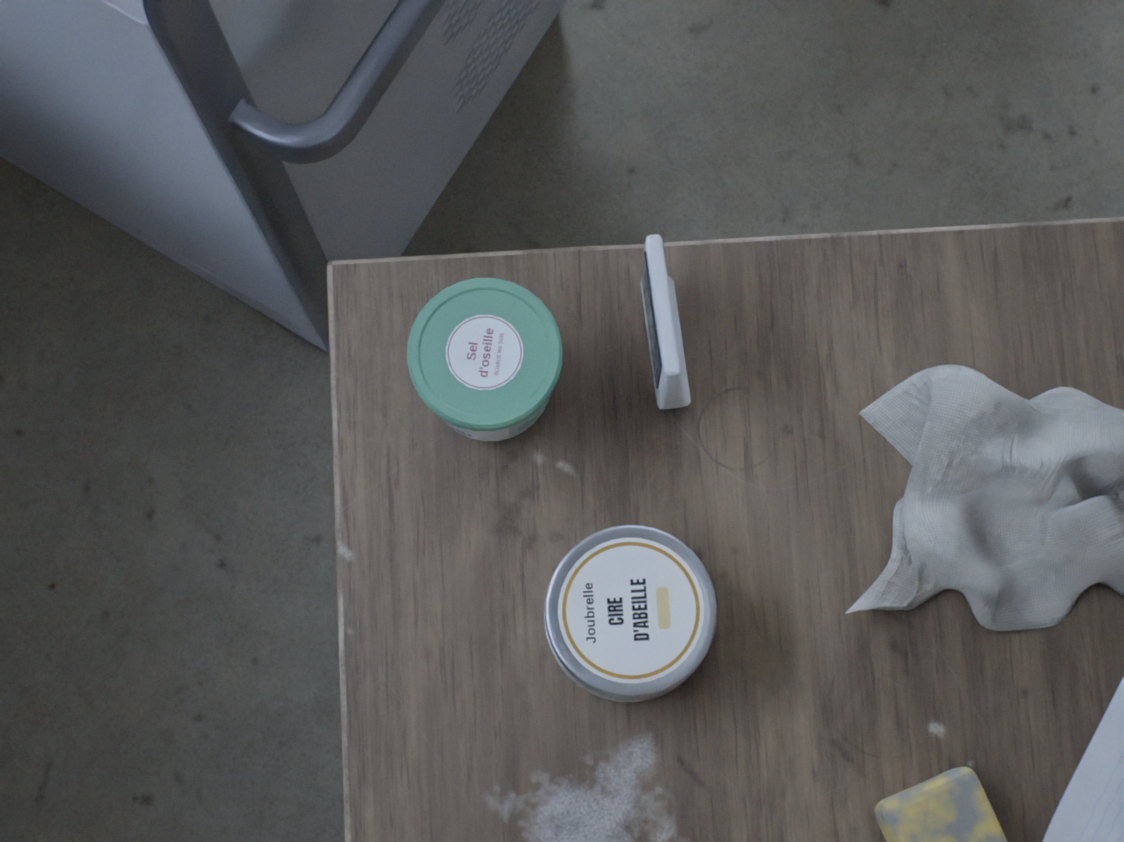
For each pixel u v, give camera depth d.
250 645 1.952
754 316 1.247
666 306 1.144
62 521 1.977
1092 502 1.191
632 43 2.083
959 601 1.210
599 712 1.196
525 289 1.164
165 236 1.760
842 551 1.216
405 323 1.246
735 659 1.203
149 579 1.965
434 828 1.182
